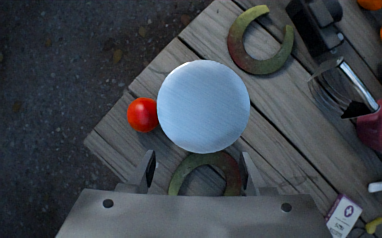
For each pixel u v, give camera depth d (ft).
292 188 1.420
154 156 0.666
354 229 1.429
